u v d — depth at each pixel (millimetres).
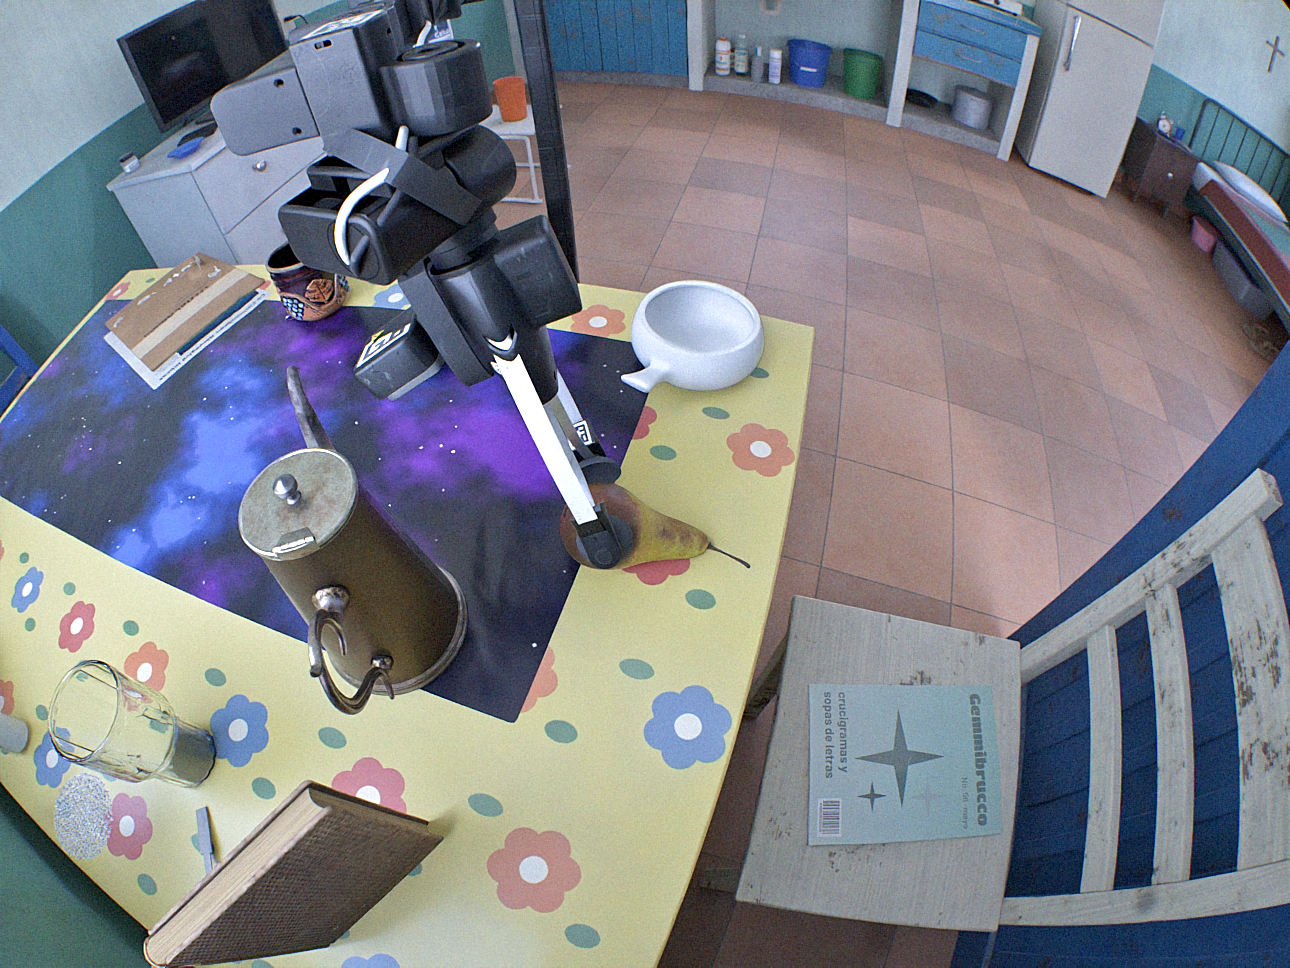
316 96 204
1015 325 1568
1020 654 661
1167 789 325
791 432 532
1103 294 1624
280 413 640
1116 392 1376
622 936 347
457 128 223
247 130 218
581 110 2730
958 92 2203
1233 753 339
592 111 2706
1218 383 1328
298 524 321
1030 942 602
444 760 427
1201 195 1593
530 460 553
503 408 591
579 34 2691
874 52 2460
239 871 227
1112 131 1647
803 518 1324
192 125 1374
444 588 451
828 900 563
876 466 1366
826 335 1616
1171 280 1659
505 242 293
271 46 1359
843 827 599
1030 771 811
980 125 2257
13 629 549
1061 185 2106
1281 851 158
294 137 222
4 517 652
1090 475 1249
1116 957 401
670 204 2078
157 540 575
